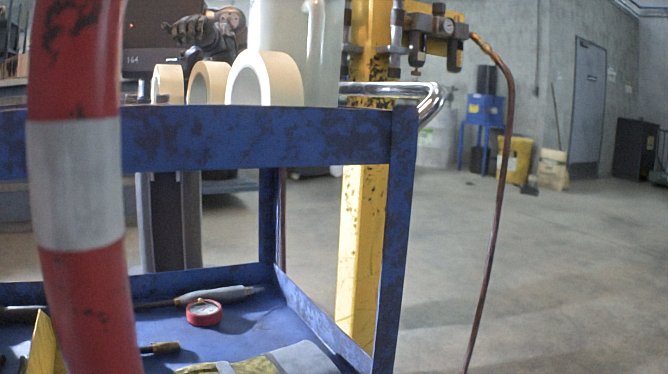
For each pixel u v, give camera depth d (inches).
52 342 21.28
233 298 31.98
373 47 40.66
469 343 43.20
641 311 67.31
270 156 15.83
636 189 210.15
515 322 67.25
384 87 24.69
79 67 6.93
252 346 26.61
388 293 19.83
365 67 41.09
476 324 43.02
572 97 212.17
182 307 30.78
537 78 202.76
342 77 308.46
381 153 18.28
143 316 28.57
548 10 190.91
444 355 57.78
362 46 40.95
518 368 53.67
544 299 75.87
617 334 60.13
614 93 239.45
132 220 105.11
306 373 22.79
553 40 195.69
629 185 222.96
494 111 214.11
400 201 19.09
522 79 211.49
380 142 18.14
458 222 129.17
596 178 241.49
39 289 26.58
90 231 7.70
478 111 218.03
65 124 7.00
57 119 6.91
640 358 51.56
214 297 31.25
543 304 73.74
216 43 33.93
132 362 8.99
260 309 31.81
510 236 116.54
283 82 15.91
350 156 17.54
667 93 238.27
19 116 11.01
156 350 23.92
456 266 92.91
